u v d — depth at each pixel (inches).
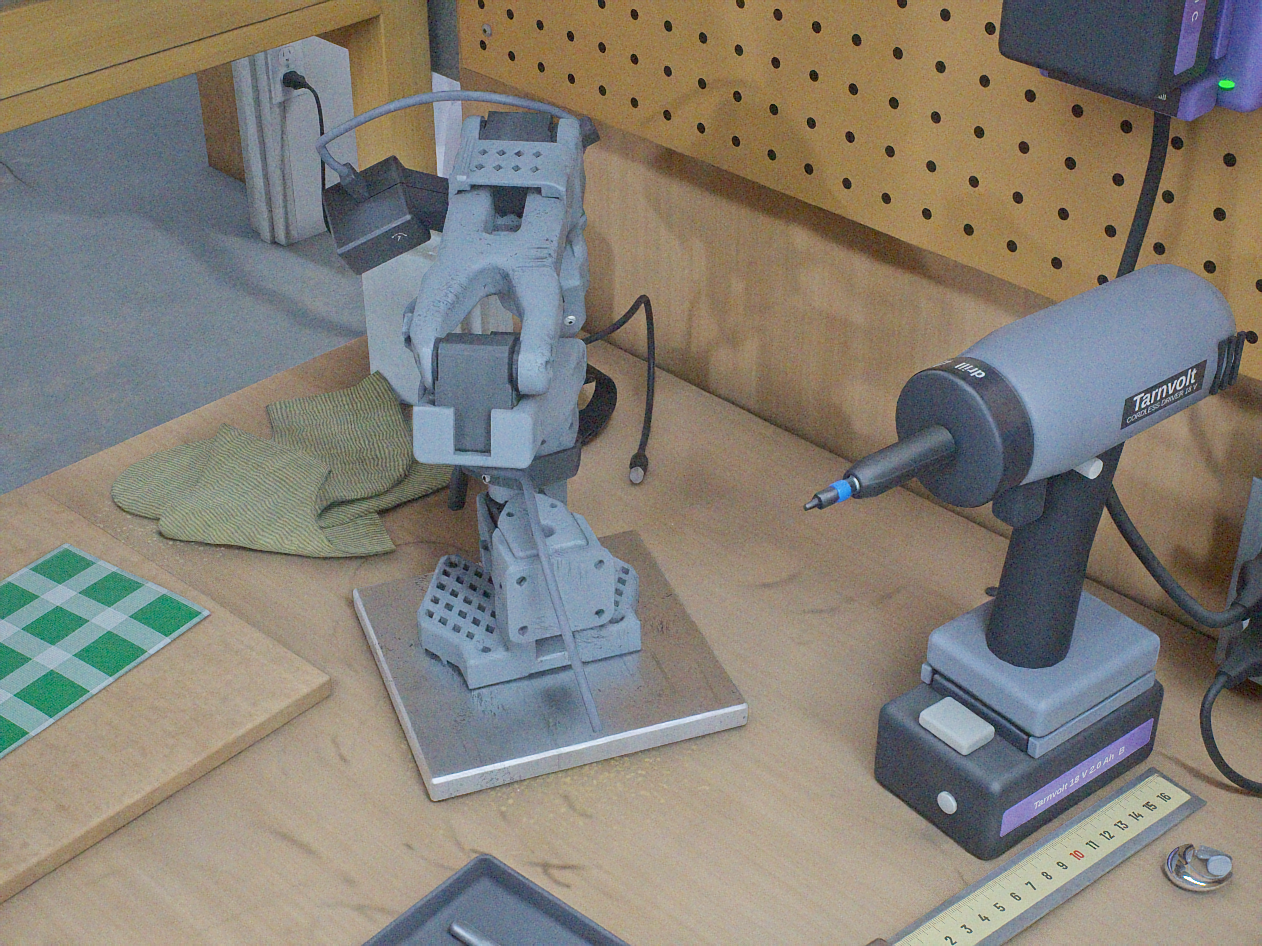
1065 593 31.03
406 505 40.91
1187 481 36.22
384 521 40.41
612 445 42.94
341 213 35.95
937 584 38.53
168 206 135.69
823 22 36.76
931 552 39.46
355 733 34.70
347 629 37.28
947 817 32.15
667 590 37.36
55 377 115.41
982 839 31.62
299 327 120.69
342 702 35.43
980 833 31.58
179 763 33.32
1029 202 34.94
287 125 126.39
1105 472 30.04
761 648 36.78
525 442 30.65
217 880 31.60
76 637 36.13
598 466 42.21
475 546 39.64
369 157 48.57
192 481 41.37
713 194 42.43
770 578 38.70
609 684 34.94
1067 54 28.42
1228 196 31.93
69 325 120.91
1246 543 33.40
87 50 40.53
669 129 41.05
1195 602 31.54
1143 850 32.19
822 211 40.25
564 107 44.90
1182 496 36.45
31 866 31.31
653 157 43.37
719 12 38.62
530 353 30.53
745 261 42.55
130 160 142.42
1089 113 33.25
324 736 34.63
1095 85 28.38
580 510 40.76
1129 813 32.78
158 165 141.66
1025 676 31.48
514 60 43.85
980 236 36.08
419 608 35.78
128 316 121.91
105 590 37.32
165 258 128.81
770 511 40.73
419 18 46.74
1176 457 36.18
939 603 37.99
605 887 31.47
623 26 40.80
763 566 39.05
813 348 42.10
